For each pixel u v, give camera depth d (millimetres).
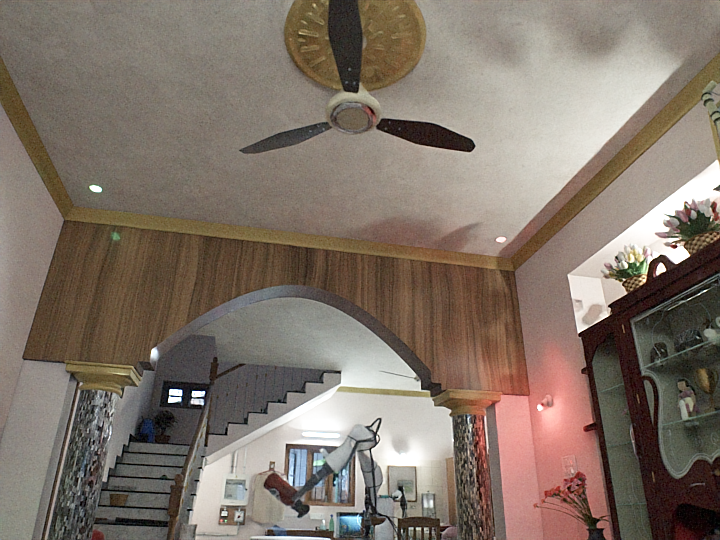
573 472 3406
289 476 8360
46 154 3320
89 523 3146
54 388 3414
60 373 3463
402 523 4993
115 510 5410
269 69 2689
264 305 5649
